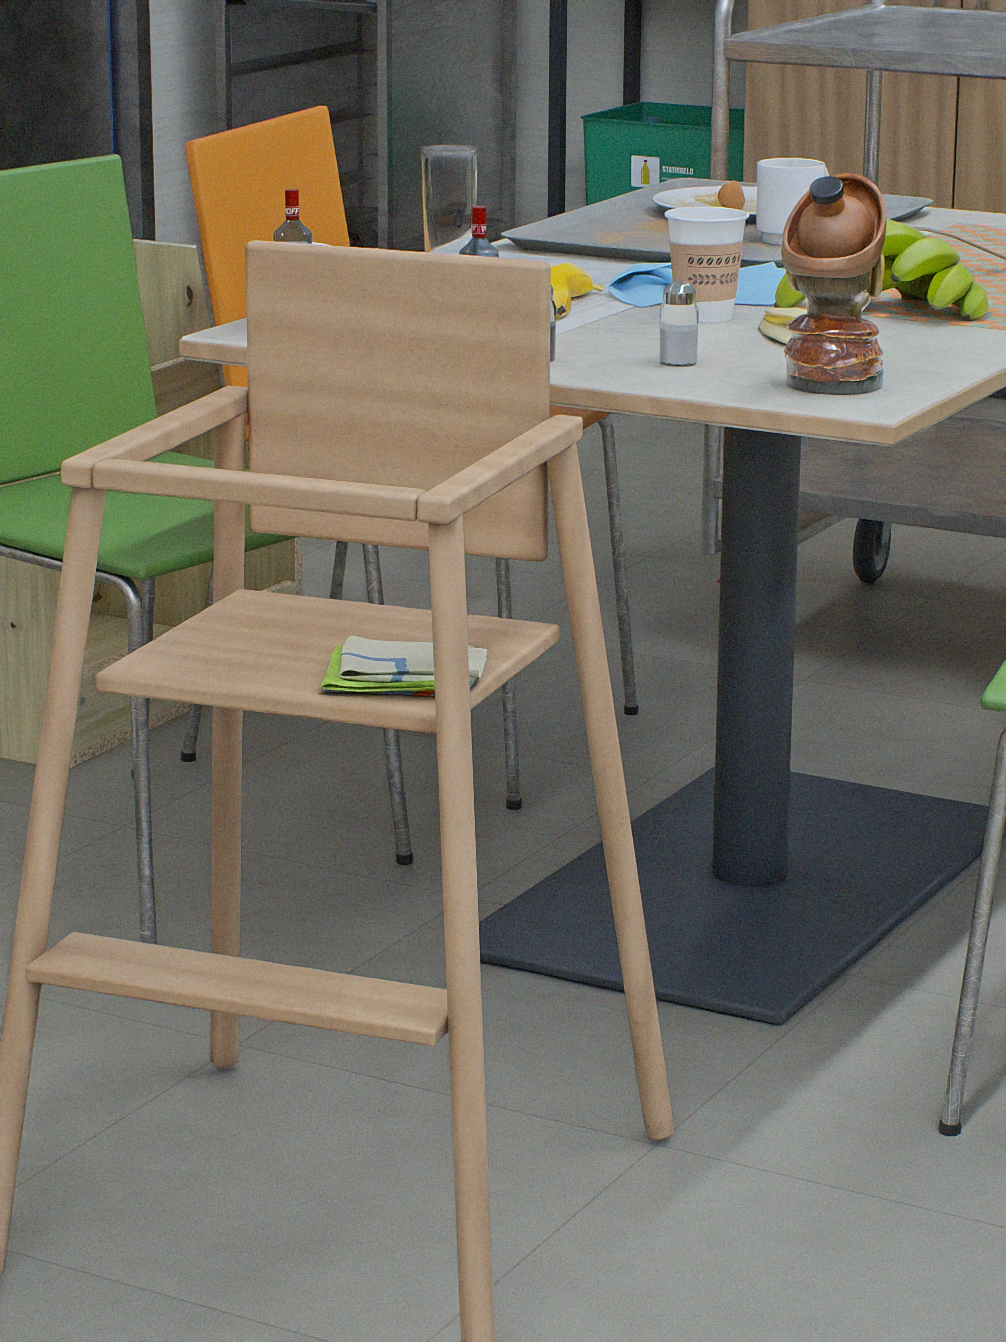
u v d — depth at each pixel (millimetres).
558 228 4003
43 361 3940
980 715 4574
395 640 2953
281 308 3012
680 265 3460
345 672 2816
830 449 4995
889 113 6436
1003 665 3237
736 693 3817
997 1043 3485
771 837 3869
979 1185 3159
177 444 2927
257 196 4277
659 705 4609
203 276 4181
